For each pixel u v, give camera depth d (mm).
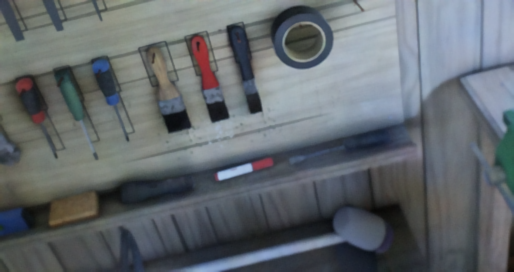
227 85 1310
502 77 1323
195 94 1316
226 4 1202
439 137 1481
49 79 1263
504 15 1299
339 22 1248
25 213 1403
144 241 1592
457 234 1693
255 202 1547
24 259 1593
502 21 1307
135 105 1319
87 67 1255
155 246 1607
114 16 1195
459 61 1358
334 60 1299
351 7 1230
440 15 1286
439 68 1364
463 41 1329
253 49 1265
